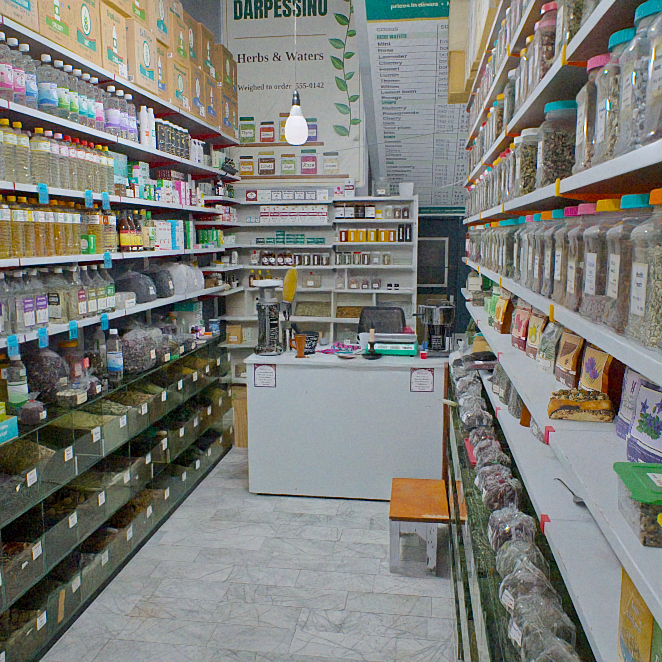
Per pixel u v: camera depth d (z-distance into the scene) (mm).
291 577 3429
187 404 4840
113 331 3537
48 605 2808
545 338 2201
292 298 4578
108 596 3251
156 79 4066
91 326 3977
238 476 4875
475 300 4284
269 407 4400
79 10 3228
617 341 1019
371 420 4317
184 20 4626
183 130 4695
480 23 3353
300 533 3938
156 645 2860
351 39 6118
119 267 4330
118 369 3556
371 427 4324
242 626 2998
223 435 5381
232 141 5898
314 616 3076
